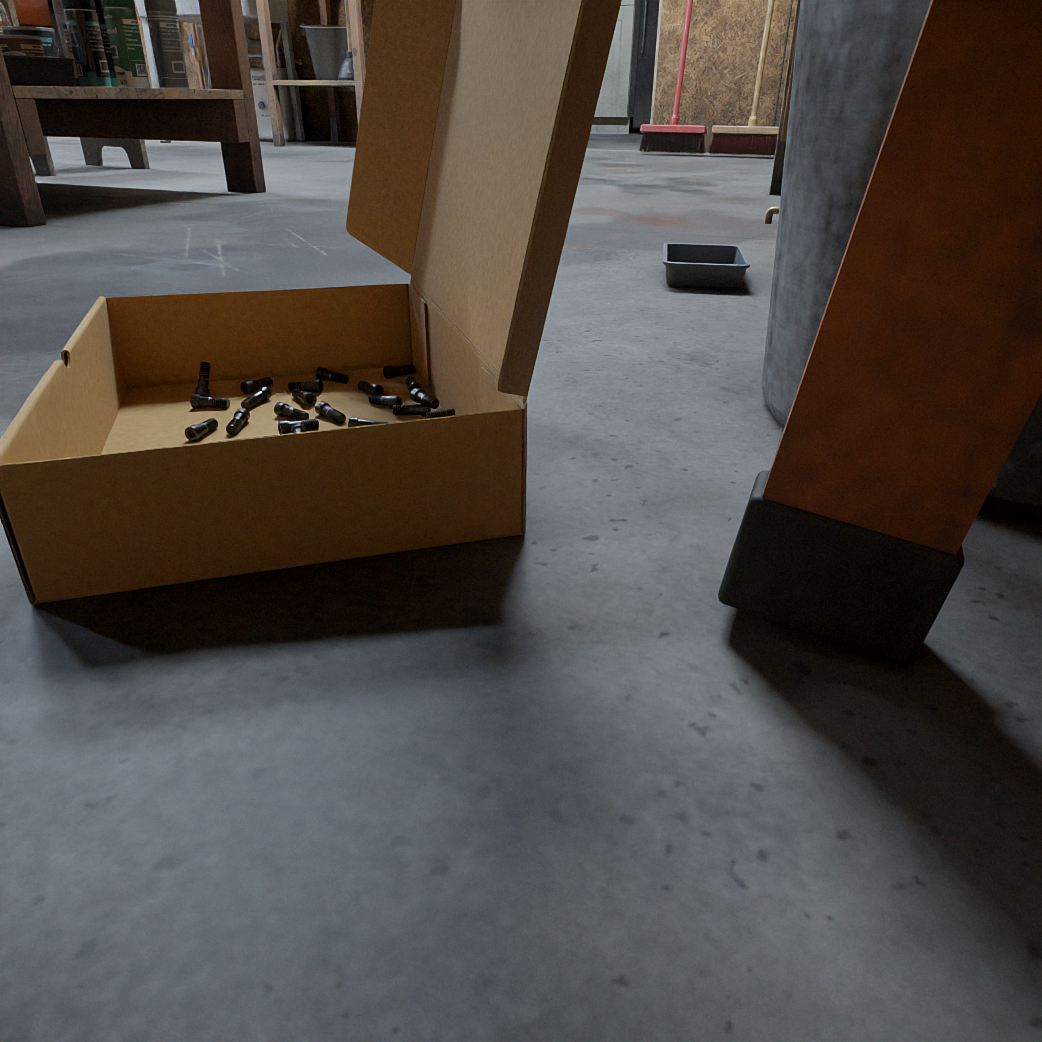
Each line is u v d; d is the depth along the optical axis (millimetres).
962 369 273
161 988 210
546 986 211
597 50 308
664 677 325
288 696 312
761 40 3266
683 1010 206
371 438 377
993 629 356
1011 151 240
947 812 264
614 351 743
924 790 272
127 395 618
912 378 280
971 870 244
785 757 286
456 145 549
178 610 364
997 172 243
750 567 336
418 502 400
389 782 273
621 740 292
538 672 327
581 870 243
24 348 735
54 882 238
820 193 481
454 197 545
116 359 609
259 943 221
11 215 1404
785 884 239
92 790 269
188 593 376
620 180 2297
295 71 3920
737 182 2273
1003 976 215
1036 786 274
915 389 282
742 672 328
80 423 476
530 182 405
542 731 296
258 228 1410
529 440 548
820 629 337
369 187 653
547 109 391
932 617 317
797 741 293
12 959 216
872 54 422
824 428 300
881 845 252
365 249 1225
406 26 600
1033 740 294
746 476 498
